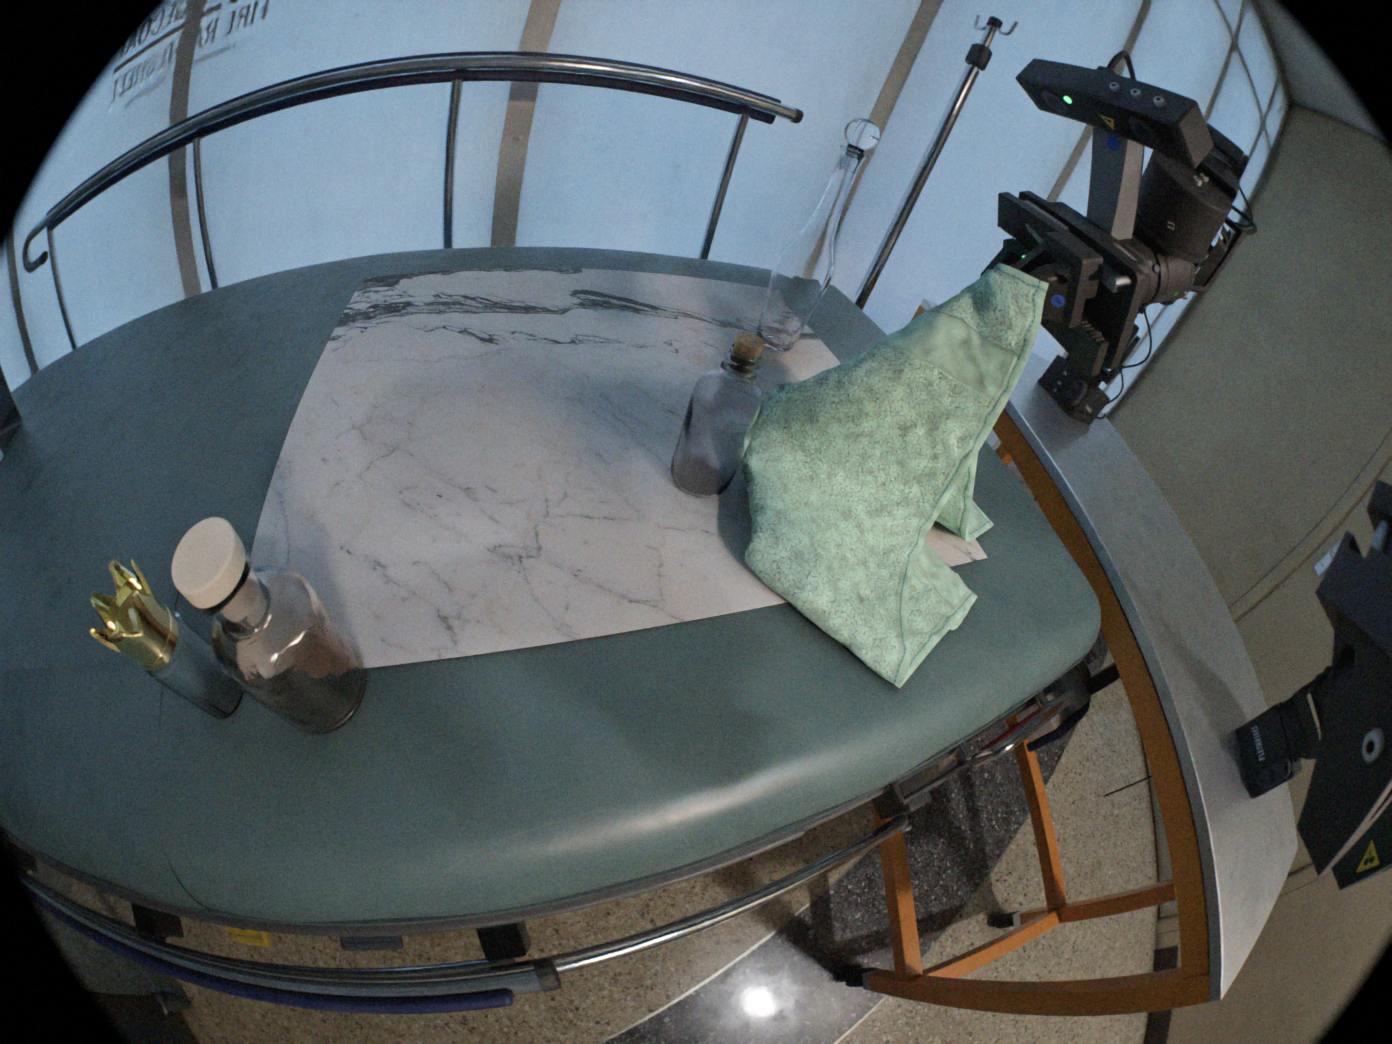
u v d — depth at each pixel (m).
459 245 0.586
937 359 0.239
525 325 0.362
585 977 0.577
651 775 0.187
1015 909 0.809
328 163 0.371
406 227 0.521
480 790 0.161
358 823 0.132
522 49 0.367
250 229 0.367
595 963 0.242
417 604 0.197
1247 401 1.015
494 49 0.352
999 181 0.744
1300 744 0.214
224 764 0.115
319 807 0.128
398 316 0.329
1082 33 0.381
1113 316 0.184
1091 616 0.353
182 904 0.071
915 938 0.579
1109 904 0.530
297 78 0.199
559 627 0.215
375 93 0.325
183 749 0.106
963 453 0.260
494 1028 0.458
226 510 0.181
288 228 0.410
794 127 0.594
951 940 0.745
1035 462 0.531
